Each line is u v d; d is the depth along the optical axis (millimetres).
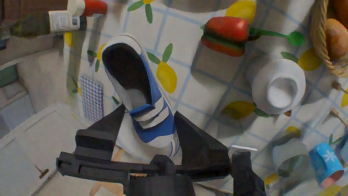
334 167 198
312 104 259
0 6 308
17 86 2251
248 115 326
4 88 1873
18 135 1026
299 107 275
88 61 391
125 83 164
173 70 330
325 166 211
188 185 90
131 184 86
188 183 92
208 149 124
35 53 1090
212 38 222
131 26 306
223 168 132
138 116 139
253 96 216
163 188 79
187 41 290
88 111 482
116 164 98
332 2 140
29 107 2507
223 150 131
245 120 334
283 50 238
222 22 200
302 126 291
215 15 250
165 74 340
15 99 2020
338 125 247
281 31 223
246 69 281
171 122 193
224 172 136
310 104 261
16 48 812
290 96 189
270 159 367
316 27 164
